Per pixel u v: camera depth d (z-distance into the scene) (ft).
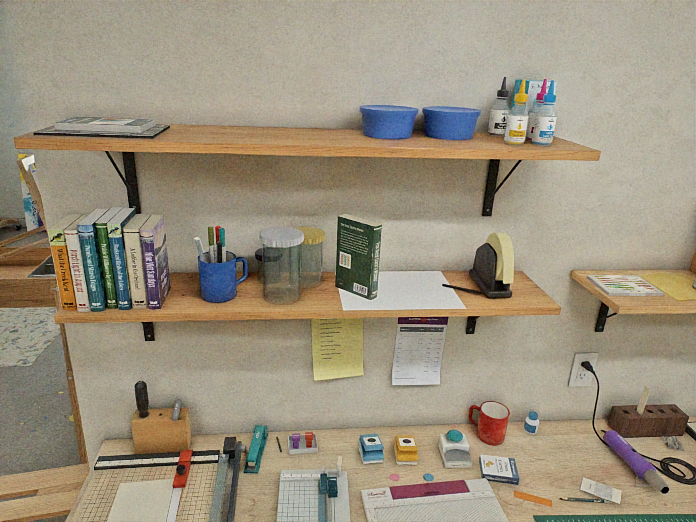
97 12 3.540
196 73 3.743
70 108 3.740
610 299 4.127
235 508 4.130
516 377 5.055
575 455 4.841
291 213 4.201
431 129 3.712
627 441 5.054
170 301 3.787
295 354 4.691
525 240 4.521
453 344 4.837
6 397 9.431
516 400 5.159
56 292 7.555
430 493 4.256
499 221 4.427
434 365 4.896
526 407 5.205
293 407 4.901
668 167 4.414
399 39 3.807
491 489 4.338
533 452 4.850
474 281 4.344
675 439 5.056
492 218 4.410
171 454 4.448
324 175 4.116
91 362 4.497
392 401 5.001
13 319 12.010
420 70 3.902
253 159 4.009
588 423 5.274
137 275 3.573
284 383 4.792
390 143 3.432
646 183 4.446
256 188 4.095
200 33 3.652
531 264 4.614
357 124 3.998
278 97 3.862
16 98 16.342
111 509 3.948
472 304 3.939
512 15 3.833
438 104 4.009
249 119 3.898
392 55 3.842
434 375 4.915
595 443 5.005
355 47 3.794
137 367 4.564
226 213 4.143
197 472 4.310
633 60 4.052
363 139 3.544
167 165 3.957
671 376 5.254
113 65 3.668
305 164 4.067
